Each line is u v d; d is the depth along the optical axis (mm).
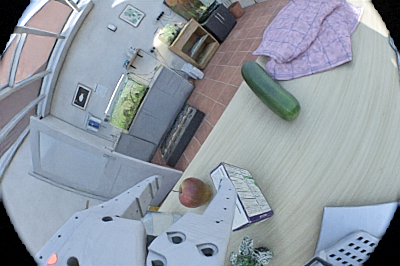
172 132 2280
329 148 131
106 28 1805
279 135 198
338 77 138
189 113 2056
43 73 1169
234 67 1873
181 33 2067
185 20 2365
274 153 194
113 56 2117
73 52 1684
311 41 178
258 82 212
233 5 2196
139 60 2381
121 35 2004
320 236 87
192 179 245
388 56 60
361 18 92
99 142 2466
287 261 106
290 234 125
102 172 1354
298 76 195
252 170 212
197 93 2425
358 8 89
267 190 179
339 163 114
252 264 108
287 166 170
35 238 411
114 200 63
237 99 302
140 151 2675
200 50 2779
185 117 2121
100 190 1457
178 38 2090
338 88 136
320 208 112
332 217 88
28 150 991
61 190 1095
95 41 1818
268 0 1814
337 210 87
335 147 124
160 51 2477
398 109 53
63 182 1163
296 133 176
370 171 76
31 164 924
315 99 165
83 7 1251
